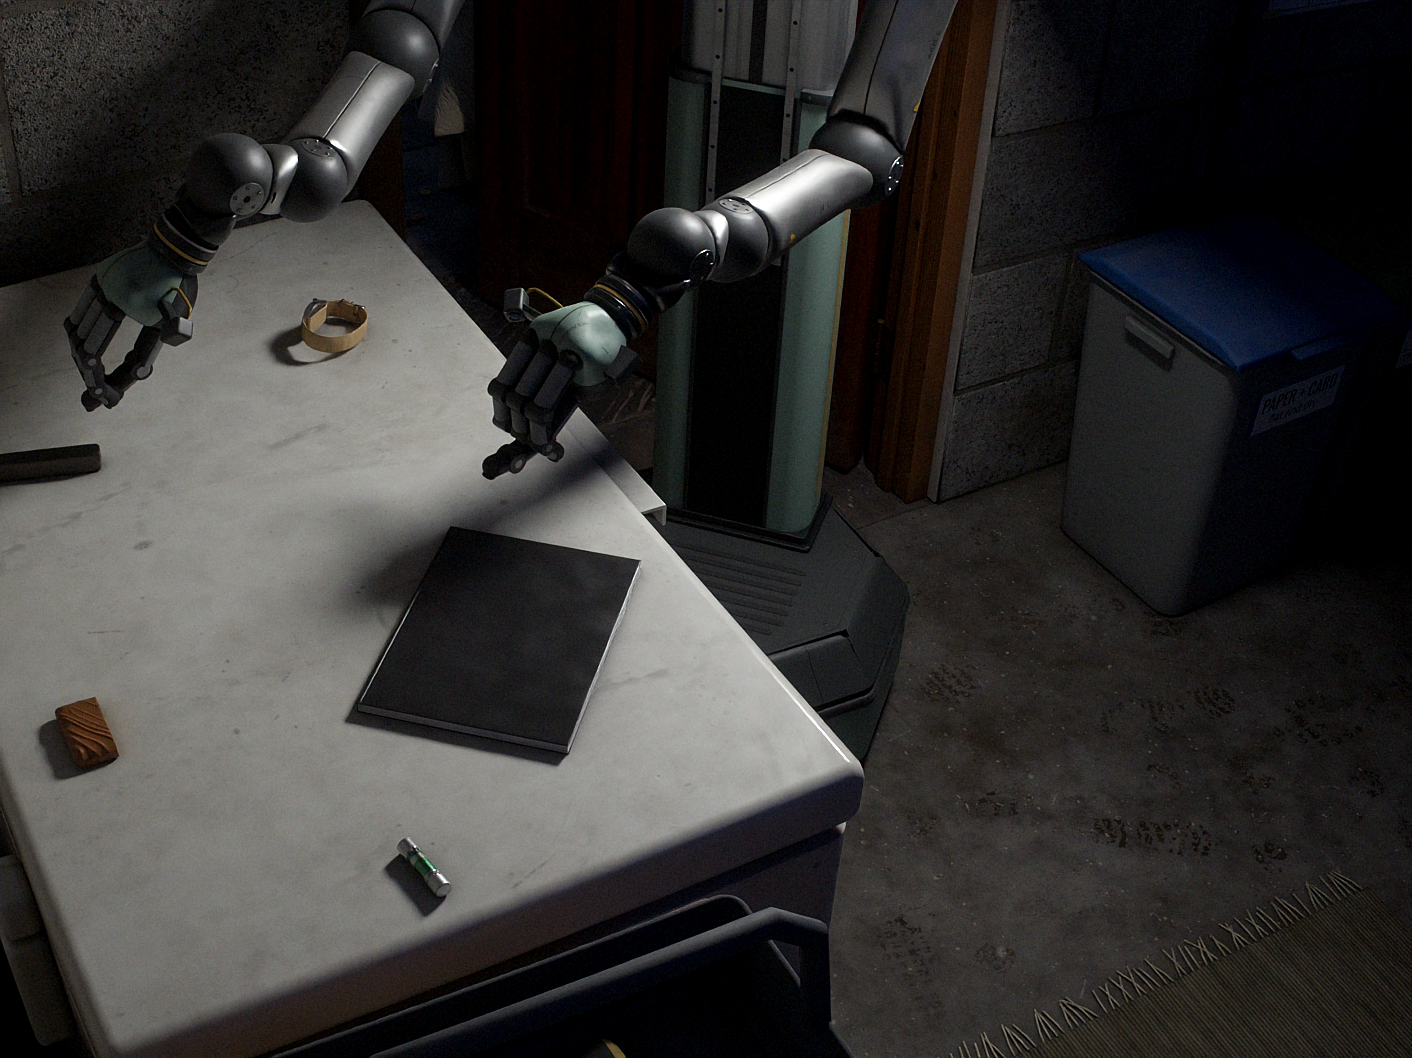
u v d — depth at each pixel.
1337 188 2.906
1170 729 2.640
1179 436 2.656
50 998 1.329
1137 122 2.767
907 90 1.815
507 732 1.377
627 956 1.122
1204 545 2.749
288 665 1.438
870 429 3.127
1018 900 2.372
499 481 1.641
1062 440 3.122
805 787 1.363
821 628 2.400
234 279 1.900
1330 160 3.076
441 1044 0.900
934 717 2.644
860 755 2.481
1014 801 2.515
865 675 2.408
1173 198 2.914
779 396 2.396
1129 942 2.319
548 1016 0.922
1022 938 2.321
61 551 1.535
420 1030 1.067
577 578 1.524
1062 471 3.139
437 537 1.574
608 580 1.524
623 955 1.120
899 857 2.426
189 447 1.662
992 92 2.596
